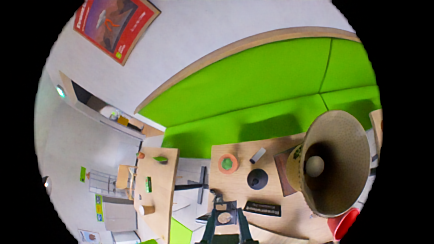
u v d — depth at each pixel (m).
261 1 0.146
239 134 0.683
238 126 0.713
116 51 0.326
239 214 0.134
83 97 3.360
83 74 0.375
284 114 0.545
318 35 0.120
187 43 0.383
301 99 0.495
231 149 0.384
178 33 0.330
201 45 0.394
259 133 0.603
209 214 0.280
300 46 0.232
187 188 0.888
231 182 0.326
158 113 0.933
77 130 1.031
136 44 0.344
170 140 1.107
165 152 0.615
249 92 0.588
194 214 0.987
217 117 0.858
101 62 0.366
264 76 0.455
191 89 0.615
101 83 0.553
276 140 0.299
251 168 0.311
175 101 0.742
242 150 0.358
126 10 0.137
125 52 0.354
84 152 1.136
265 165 0.288
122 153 2.058
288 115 0.526
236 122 0.735
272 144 0.302
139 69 0.510
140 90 0.704
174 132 1.123
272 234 0.146
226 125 0.774
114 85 0.611
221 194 0.308
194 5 0.206
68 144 0.731
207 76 0.512
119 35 0.244
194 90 0.623
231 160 0.310
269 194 0.237
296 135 0.260
